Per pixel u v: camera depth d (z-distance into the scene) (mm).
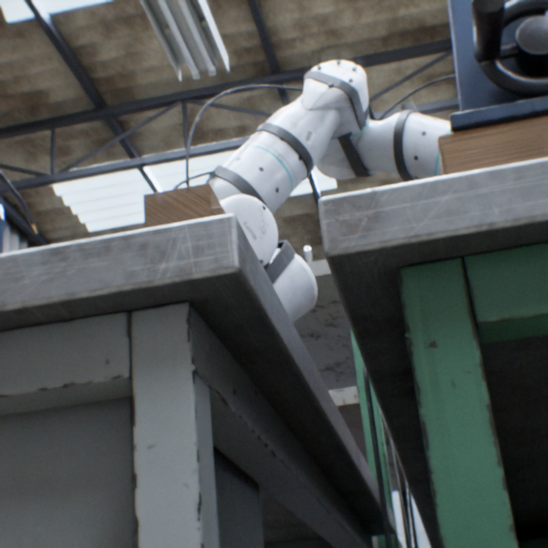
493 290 532
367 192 539
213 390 599
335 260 536
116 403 598
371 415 801
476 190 526
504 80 619
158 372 554
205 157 7425
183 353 556
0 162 7197
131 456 582
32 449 597
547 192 516
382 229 528
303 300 1210
